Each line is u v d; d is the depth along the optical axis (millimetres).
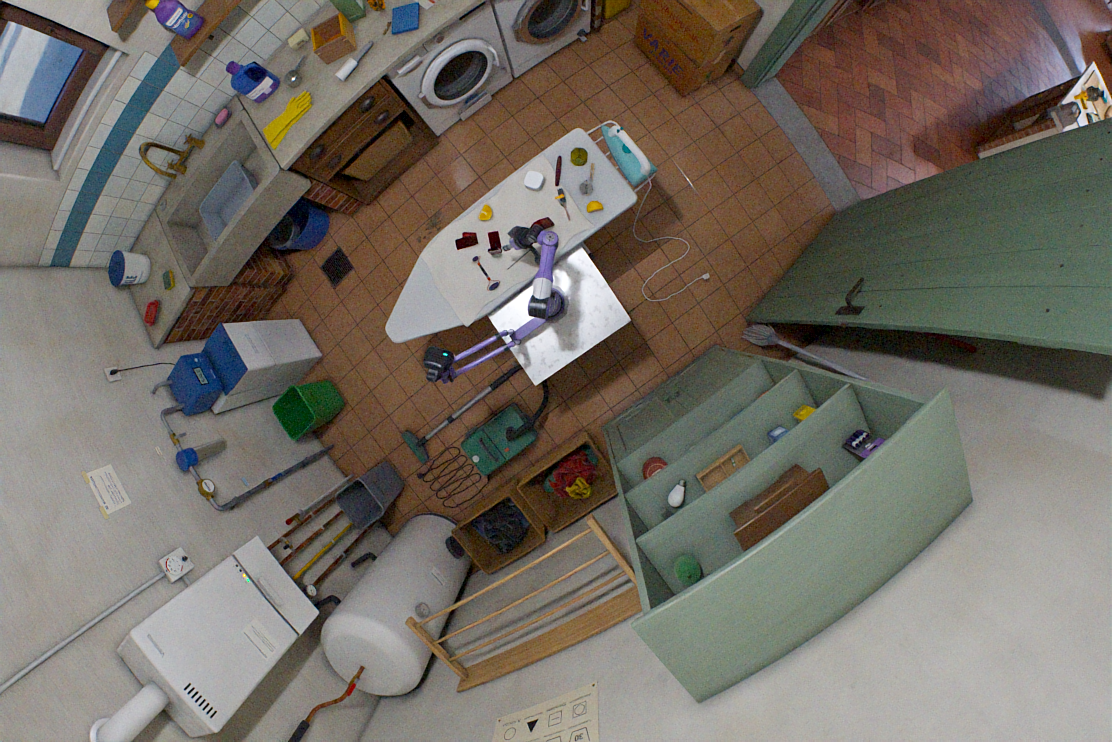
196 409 1786
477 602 2229
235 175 1677
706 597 765
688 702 852
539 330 1607
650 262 2260
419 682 1749
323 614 1870
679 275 2257
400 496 2718
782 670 749
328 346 2574
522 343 1624
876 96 1804
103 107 893
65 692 588
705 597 765
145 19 738
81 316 1335
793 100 1927
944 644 480
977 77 1530
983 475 668
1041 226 507
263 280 2250
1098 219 315
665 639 795
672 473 1435
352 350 2559
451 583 2179
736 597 759
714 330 2289
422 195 2323
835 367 1501
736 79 1957
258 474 2054
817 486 926
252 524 1824
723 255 2199
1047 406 576
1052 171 486
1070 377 534
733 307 2250
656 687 967
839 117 1897
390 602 1725
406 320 1583
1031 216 551
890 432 889
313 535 2076
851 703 549
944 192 1035
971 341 1017
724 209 2144
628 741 848
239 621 1183
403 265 2418
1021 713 246
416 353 2514
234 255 1749
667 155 2122
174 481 1522
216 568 1234
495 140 2213
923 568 657
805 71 1863
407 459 2658
